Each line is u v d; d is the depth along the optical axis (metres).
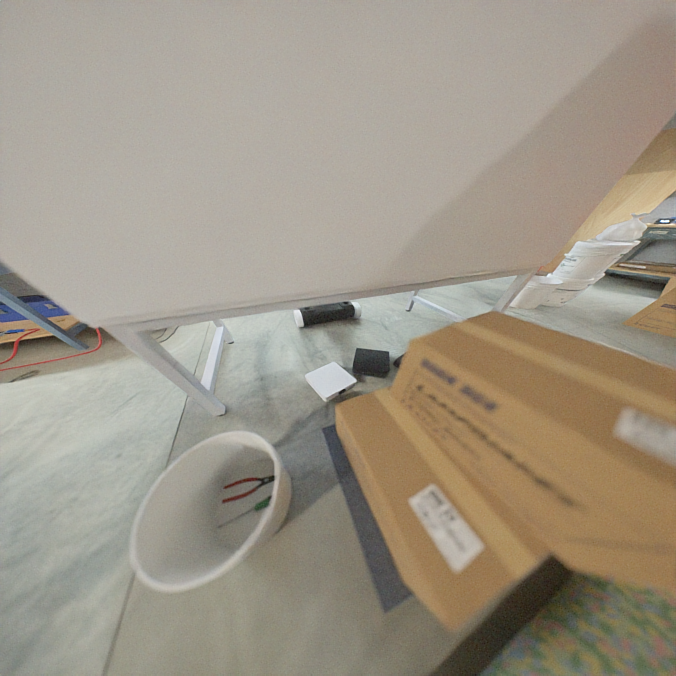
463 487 0.378
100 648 0.430
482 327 0.431
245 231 0.424
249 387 1.085
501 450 0.313
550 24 0.353
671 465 0.192
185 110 0.291
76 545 0.568
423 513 0.346
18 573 0.524
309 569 0.521
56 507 0.644
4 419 0.937
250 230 0.426
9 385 1.133
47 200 0.308
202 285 0.473
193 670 0.407
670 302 1.392
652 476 0.185
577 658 0.346
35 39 0.225
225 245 0.430
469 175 0.497
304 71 0.302
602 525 0.232
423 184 0.476
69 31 0.228
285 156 0.361
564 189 0.627
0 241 0.322
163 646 0.431
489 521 0.336
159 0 0.232
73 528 0.599
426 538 0.320
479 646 0.424
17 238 0.325
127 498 0.662
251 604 0.476
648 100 0.512
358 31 0.292
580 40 0.382
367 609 0.467
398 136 0.395
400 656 0.416
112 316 0.456
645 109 0.526
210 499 0.623
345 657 0.416
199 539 0.513
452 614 0.259
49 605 0.480
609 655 0.343
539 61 0.384
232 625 0.452
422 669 0.404
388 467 0.411
